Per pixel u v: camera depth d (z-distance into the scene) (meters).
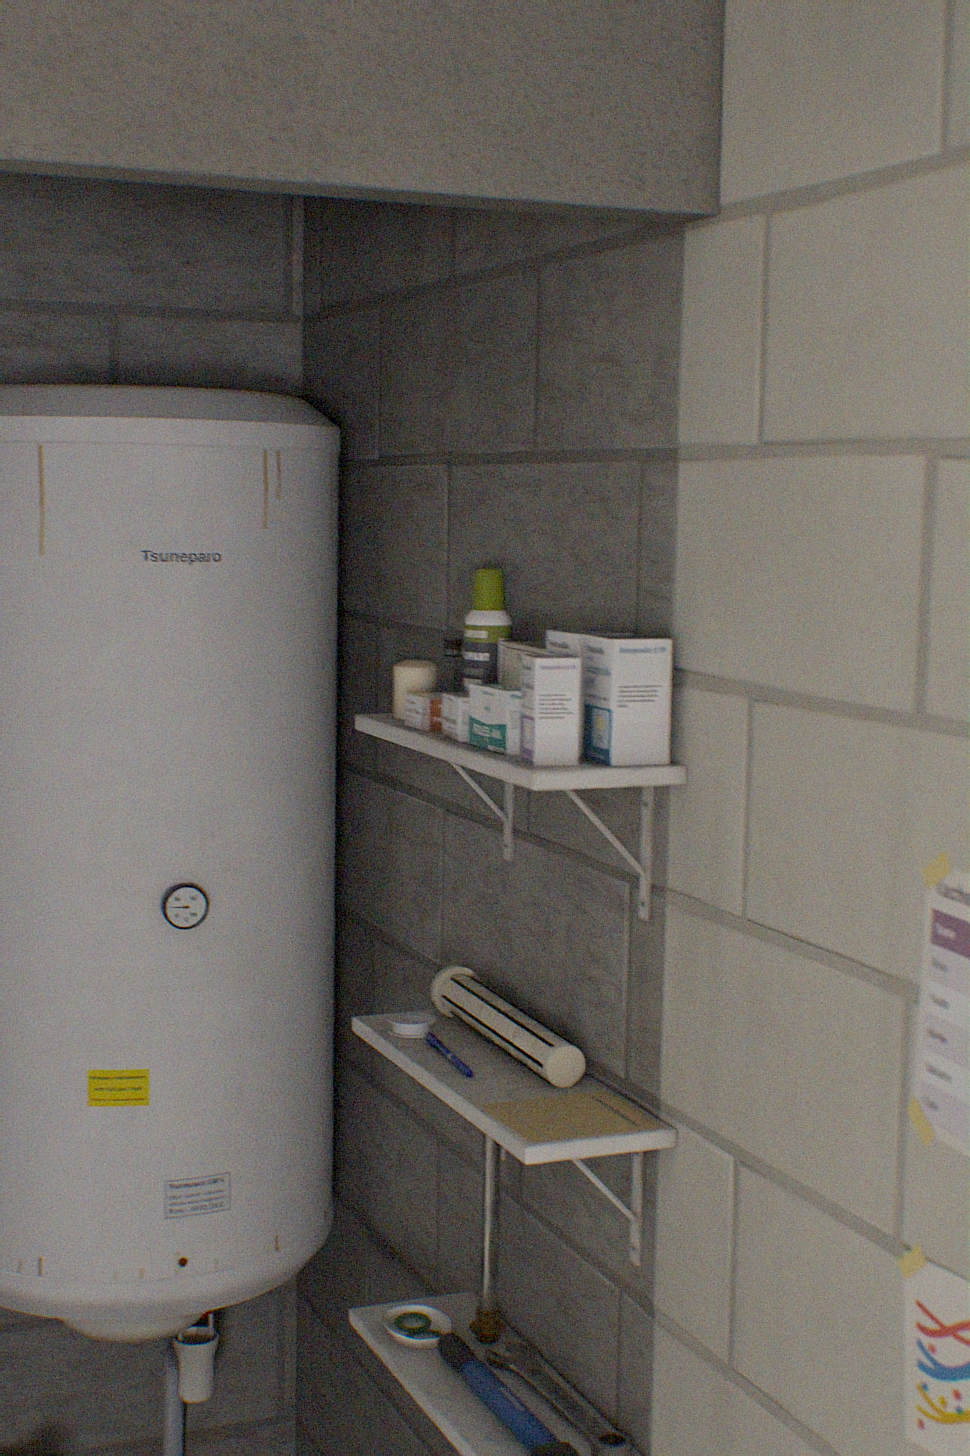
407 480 2.556
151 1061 2.396
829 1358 1.685
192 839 2.382
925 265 1.516
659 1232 1.965
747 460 1.770
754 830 1.775
